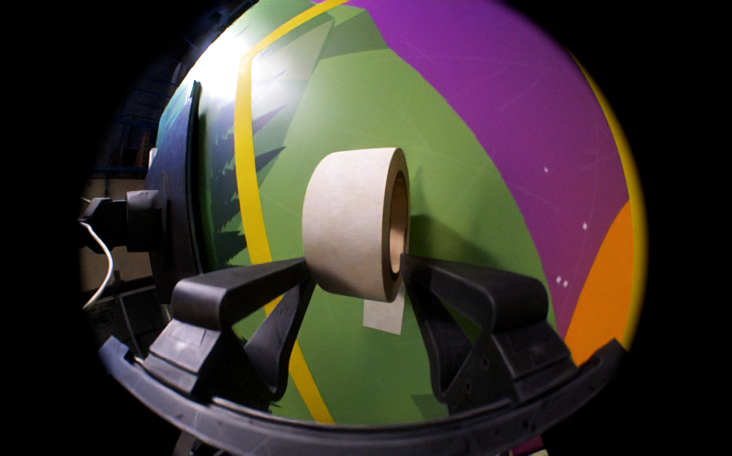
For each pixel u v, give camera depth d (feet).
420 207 0.468
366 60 0.449
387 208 0.248
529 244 0.383
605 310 0.288
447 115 0.409
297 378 0.705
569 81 0.239
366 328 0.559
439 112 0.414
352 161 0.266
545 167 0.339
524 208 0.377
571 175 0.310
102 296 3.036
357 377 0.598
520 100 0.327
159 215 0.834
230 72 0.667
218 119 0.710
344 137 0.509
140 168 3.343
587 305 0.319
